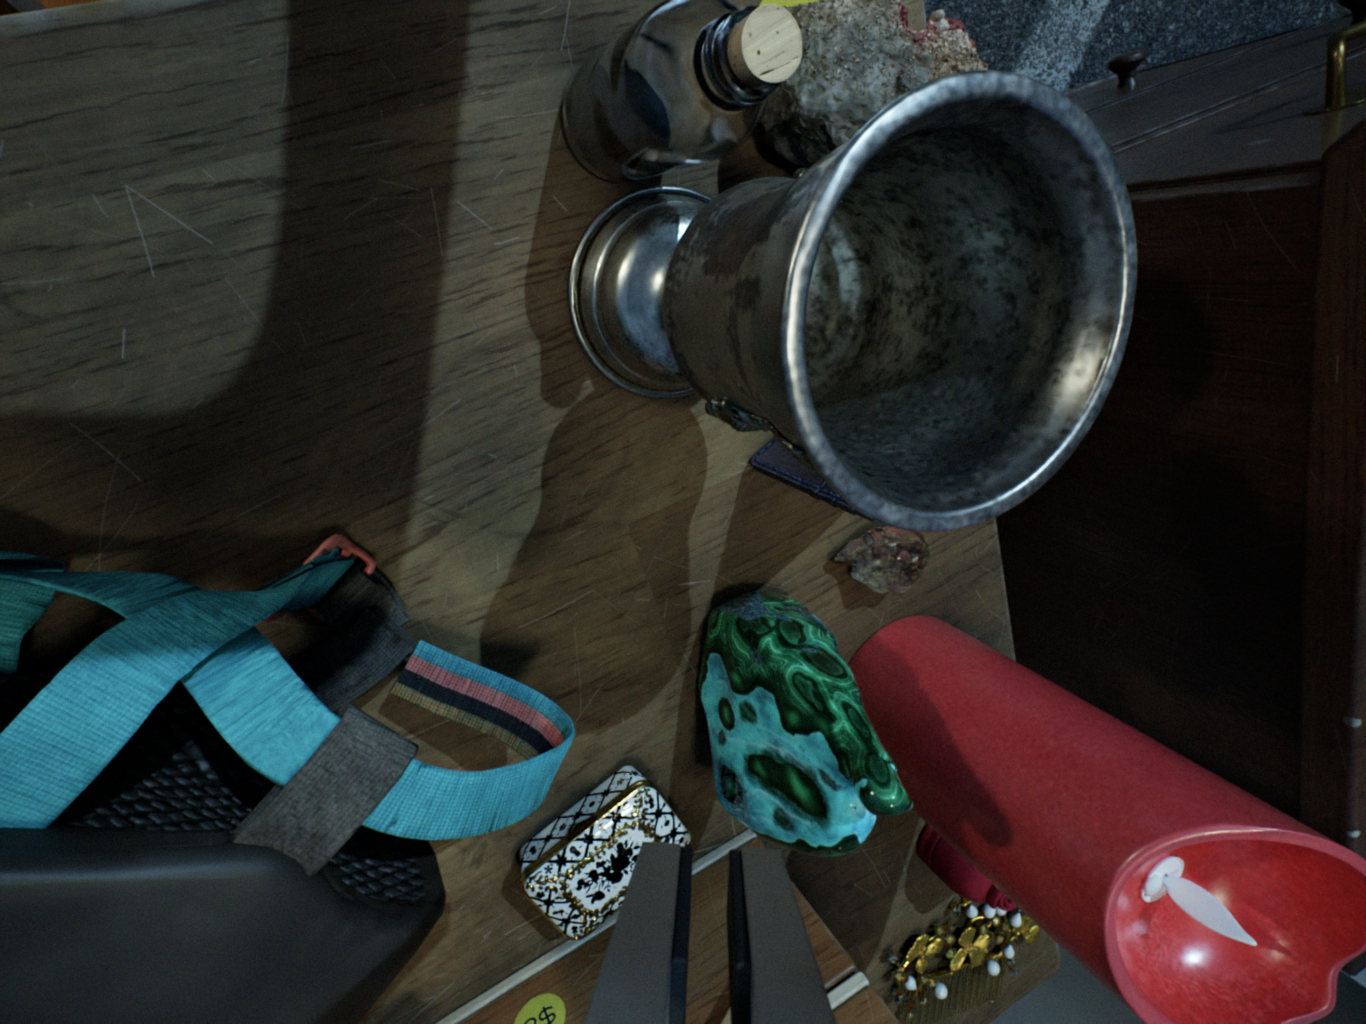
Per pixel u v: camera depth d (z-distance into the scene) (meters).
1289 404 0.365
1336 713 0.391
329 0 0.217
